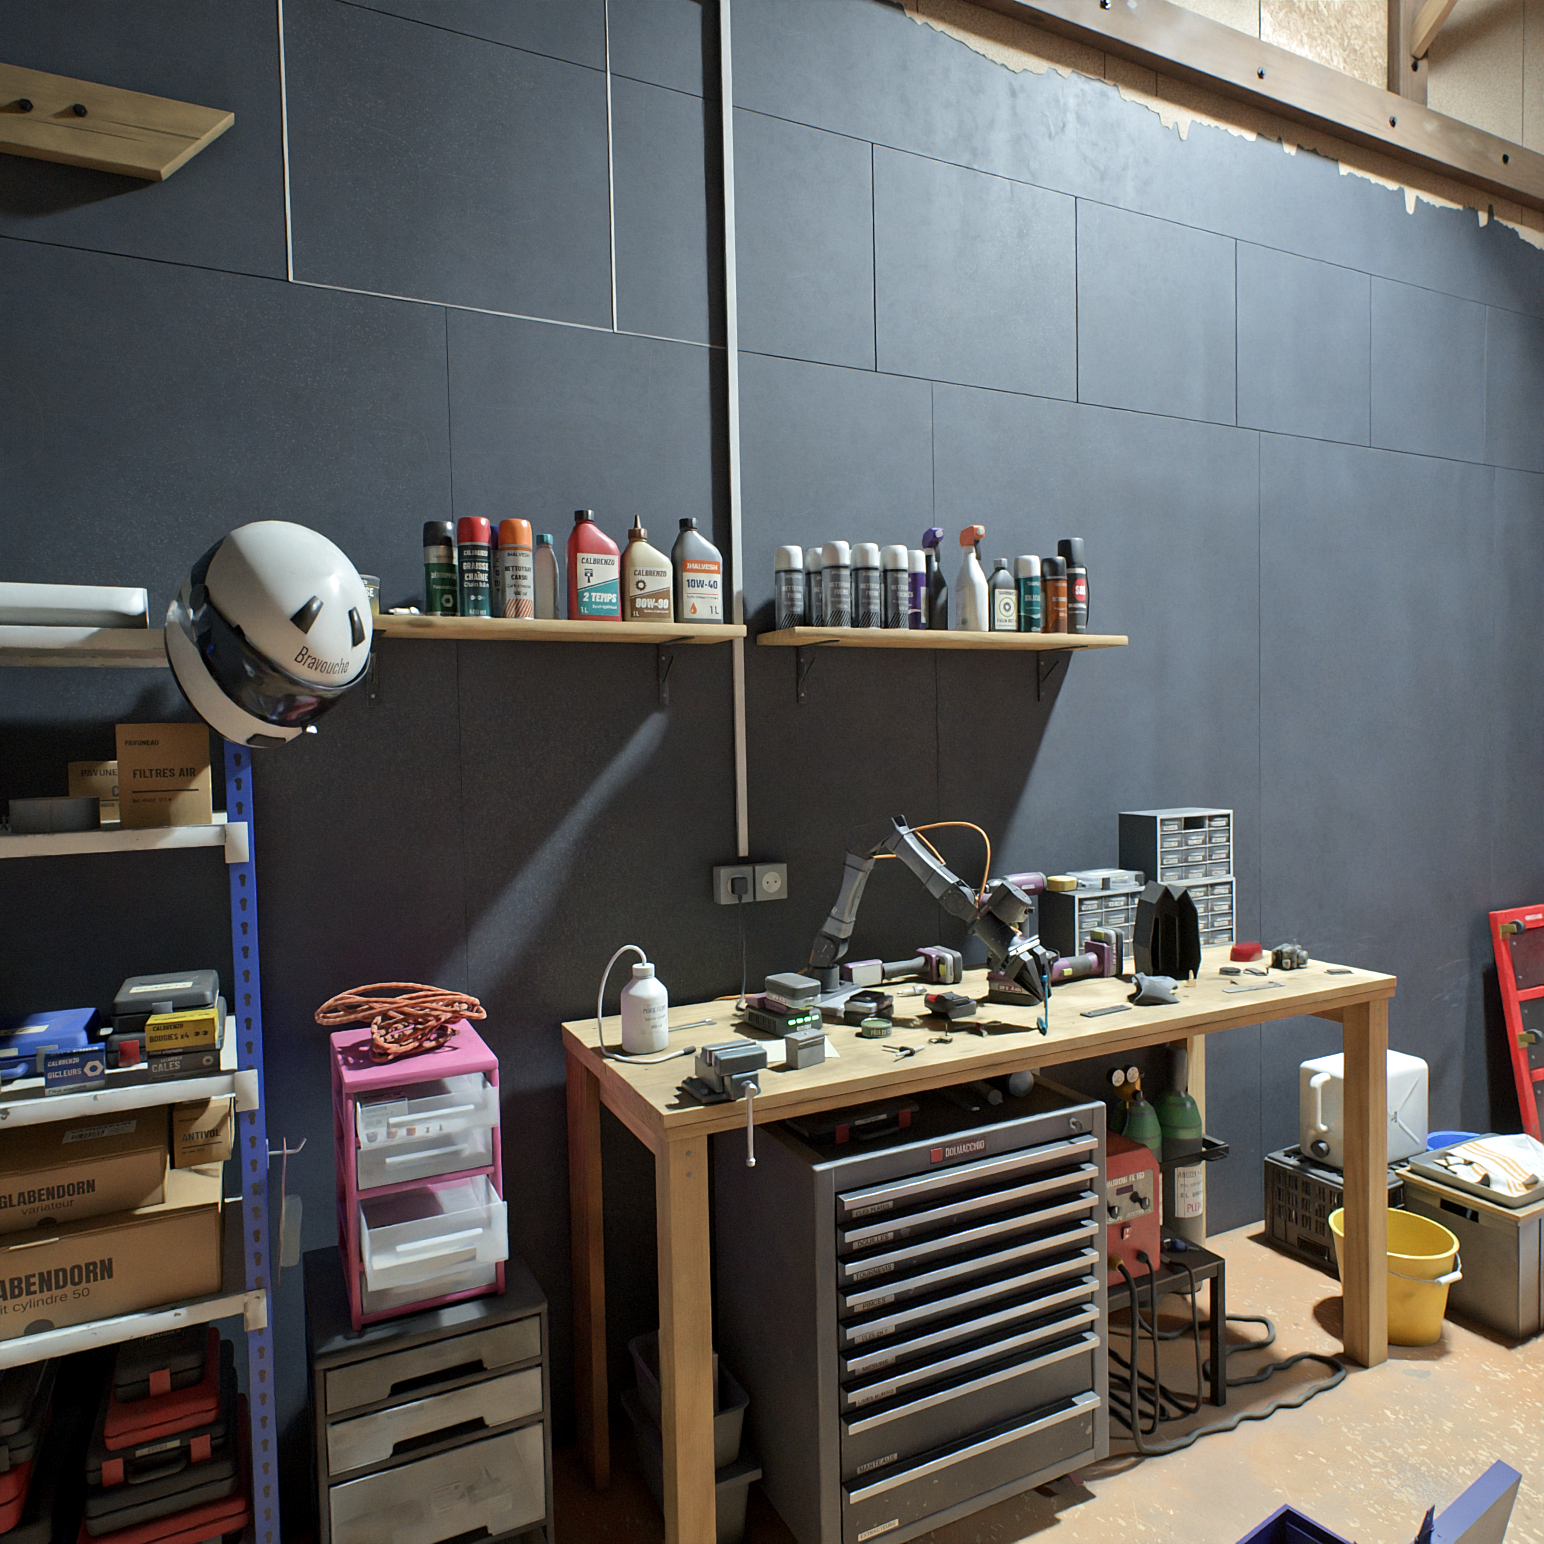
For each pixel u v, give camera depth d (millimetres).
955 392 2778
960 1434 2027
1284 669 3361
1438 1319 2690
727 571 2504
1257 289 3262
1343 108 3321
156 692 1995
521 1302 1837
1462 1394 2496
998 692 2866
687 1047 2078
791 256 2557
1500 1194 2721
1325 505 3426
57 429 1916
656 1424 2187
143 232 1967
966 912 2270
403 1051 1834
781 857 2588
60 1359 1860
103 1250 1606
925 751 2766
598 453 2359
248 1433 1884
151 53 1965
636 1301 2452
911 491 2726
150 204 1970
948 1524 2120
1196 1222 2952
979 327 2806
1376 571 3546
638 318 2392
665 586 2277
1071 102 2922
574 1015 2369
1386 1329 2624
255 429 2057
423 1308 1806
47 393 1908
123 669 1971
